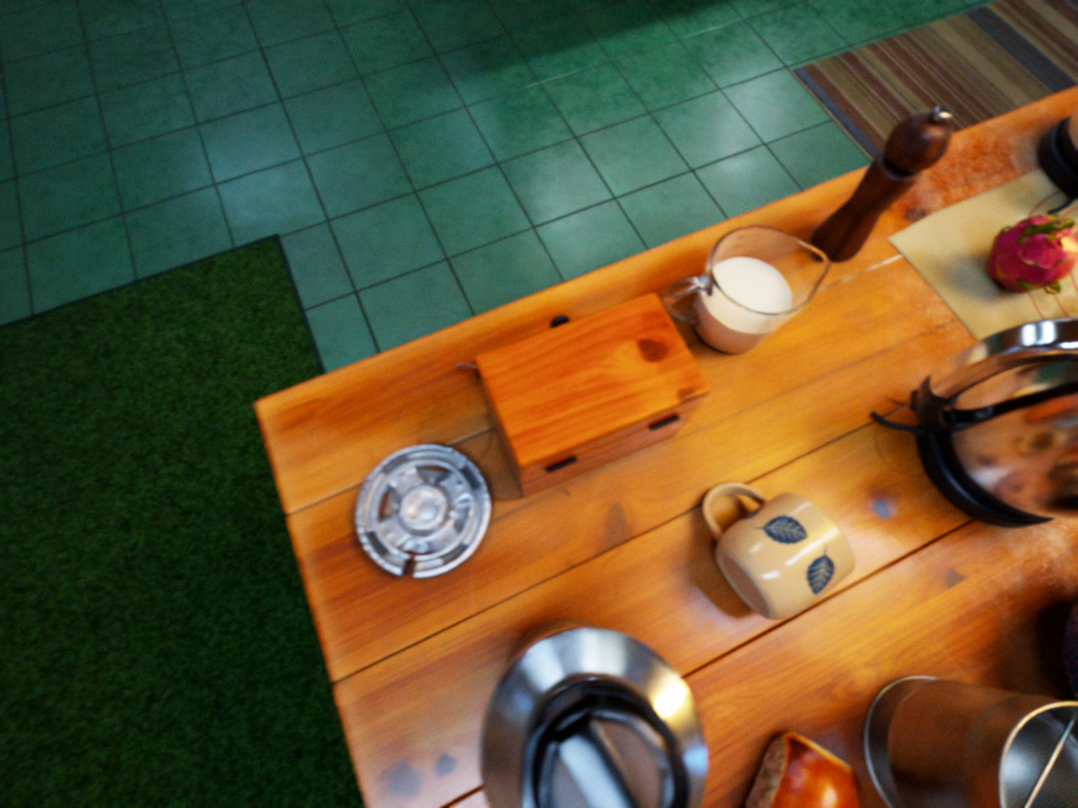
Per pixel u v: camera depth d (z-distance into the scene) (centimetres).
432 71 202.8
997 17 218.2
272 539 136.8
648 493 52.1
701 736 25.8
